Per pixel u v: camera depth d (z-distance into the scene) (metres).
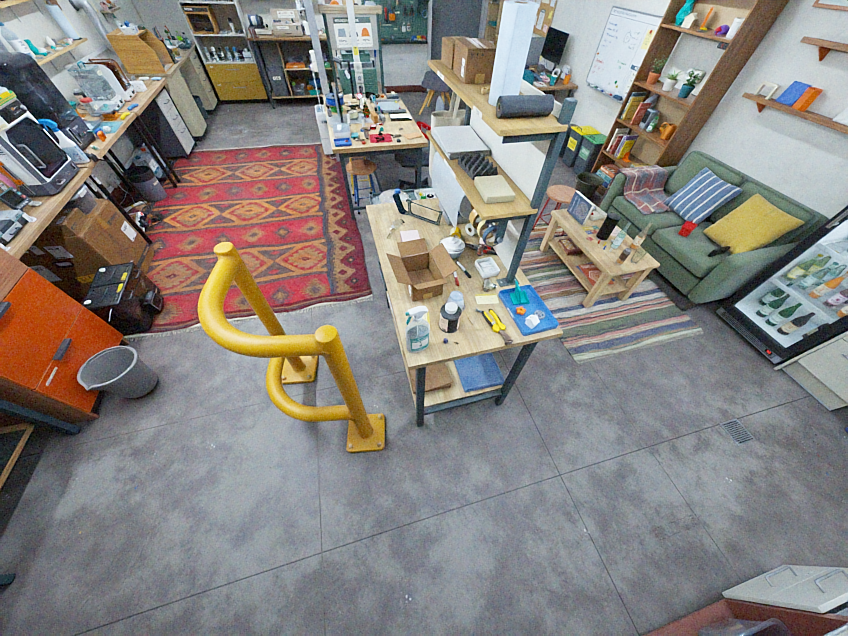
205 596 1.396
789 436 1.968
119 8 3.877
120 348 1.864
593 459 1.831
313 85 5.444
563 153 4.412
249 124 4.774
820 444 1.944
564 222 2.639
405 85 5.990
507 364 2.222
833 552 1.594
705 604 1.445
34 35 2.762
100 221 2.287
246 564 1.470
